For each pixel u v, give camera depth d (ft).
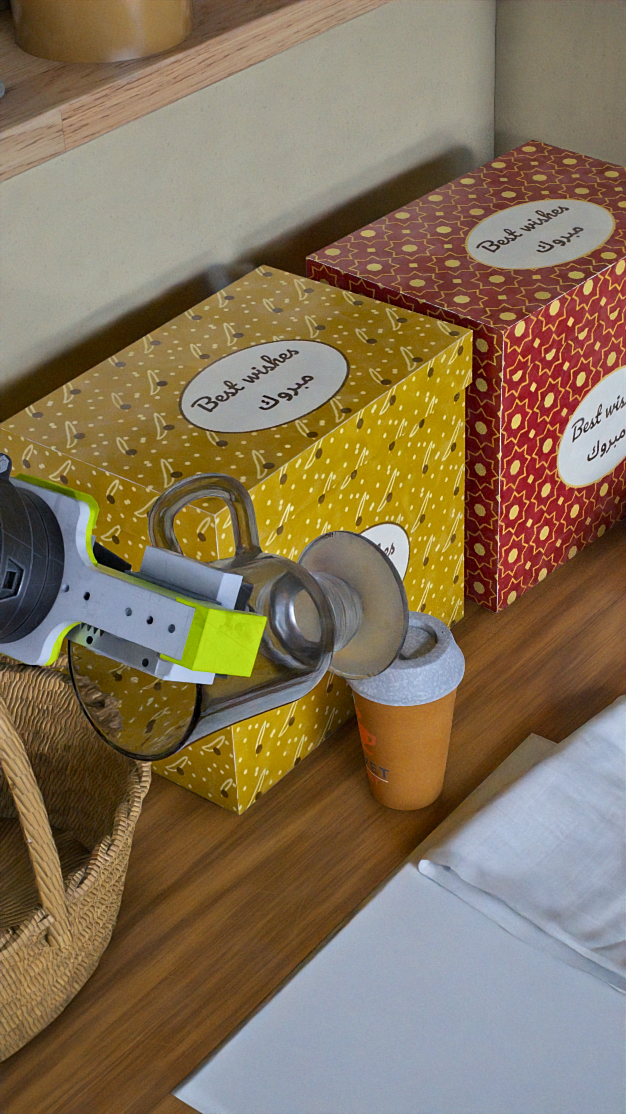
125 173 4.423
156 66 3.659
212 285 4.810
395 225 4.684
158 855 4.041
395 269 4.488
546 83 5.375
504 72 5.451
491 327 4.242
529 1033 3.601
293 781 4.215
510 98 5.481
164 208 4.570
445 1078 3.523
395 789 4.081
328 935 3.831
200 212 4.677
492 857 3.923
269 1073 3.550
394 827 4.082
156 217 4.558
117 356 4.198
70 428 3.953
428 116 5.290
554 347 4.406
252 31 3.837
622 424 4.804
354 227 5.198
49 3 3.628
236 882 3.966
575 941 3.716
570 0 5.194
